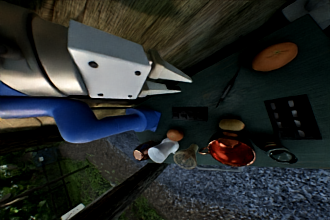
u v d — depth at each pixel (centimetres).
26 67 5.5
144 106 44.7
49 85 6.6
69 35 6.1
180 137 32.0
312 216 61.5
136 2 14.0
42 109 21.0
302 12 19.0
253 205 78.5
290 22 20.1
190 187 109.6
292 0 20.5
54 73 6.3
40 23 5.6
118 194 50.0
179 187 118.4
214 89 27.7
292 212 66.4
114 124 26.6
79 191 465.3
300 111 19.2
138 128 37.1
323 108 18.2
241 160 21.2
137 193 55.4
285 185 66.5
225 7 18.5
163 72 10.9
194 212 111.6
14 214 757.7
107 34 8.0
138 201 176.7
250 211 80.4
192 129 33.3
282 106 20.5
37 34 5.4
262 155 24.1
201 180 102.2
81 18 14.2
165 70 10.7
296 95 19.7
